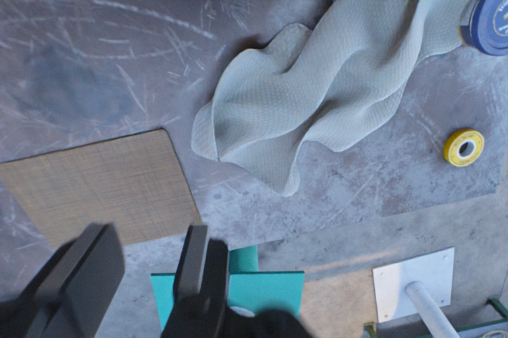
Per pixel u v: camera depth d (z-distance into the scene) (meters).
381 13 0.378
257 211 0.530
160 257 0.559
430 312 1.702
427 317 1.701
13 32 0.362
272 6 0.377
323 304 1.932
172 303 0.729
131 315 1.797
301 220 0.550
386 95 0.405
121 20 0.367
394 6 0.377
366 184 0.526
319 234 1.635
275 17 0.383
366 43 0.367
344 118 0.408
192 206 0.507
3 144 0.427
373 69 0.381
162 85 0.409
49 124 0.419
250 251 0.977
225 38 0.389
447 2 0.383
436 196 0.555
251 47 0.398
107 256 0.103
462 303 2.083
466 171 0.534
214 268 0.097
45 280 0.081
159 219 0.513
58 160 0.443
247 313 0.082
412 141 0.493
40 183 0.458
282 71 0.405
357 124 0.432
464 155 0.504
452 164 0.523
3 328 0.067
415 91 0.451
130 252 0.546
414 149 0.501
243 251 0.950
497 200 1.647
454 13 0.392
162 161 0.461
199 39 0.386
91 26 0.367
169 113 0.429
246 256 0.938
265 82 0.406
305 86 0.385
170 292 0.710
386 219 1.631
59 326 0.079
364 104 0.403
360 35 0.355
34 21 0.359
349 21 0.347
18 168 0.443
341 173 0.509
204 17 0.375
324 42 0.344
